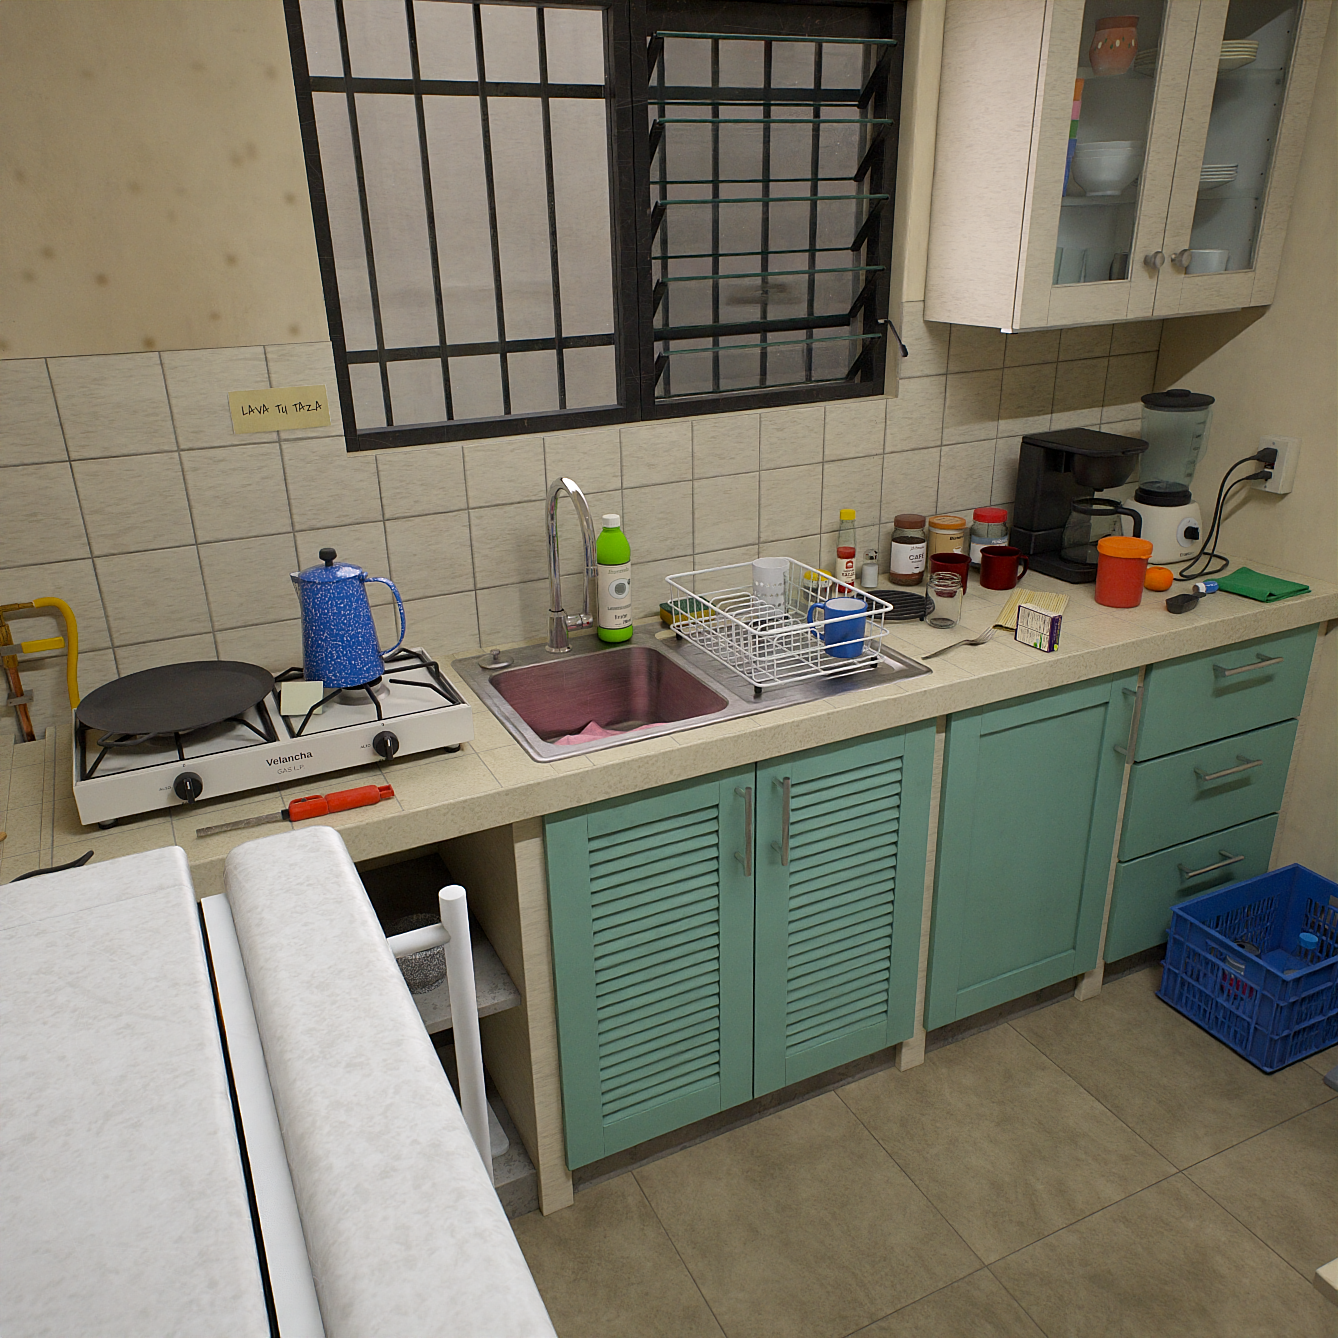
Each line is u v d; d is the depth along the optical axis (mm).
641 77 2055
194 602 1969
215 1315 277
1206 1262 1956
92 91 1674
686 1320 1869
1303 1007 2332
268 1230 318
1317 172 2354
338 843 491
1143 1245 1987
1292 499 2525
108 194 1722
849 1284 1923
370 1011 383
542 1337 275
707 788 1877
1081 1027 2497
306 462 1972
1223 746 2458
